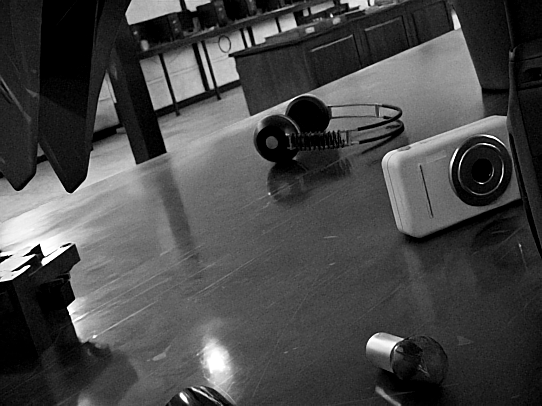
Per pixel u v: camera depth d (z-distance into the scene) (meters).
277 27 11.407
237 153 1.022
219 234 0.673
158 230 0.744
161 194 0.902
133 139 6.666
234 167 0.938
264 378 0.394
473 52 0.965
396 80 1.263
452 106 0.933
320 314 0.452
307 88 5.844
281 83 5.994
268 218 0.679
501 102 0.878
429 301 0.429
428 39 6.887
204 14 10.918
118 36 6.462
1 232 0.945
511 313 0.389
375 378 0.364
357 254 0.531
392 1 6.805
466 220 0.534
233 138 1.149
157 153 6.671
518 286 0.416
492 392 0.327
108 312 0.556
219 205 0.774
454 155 0.522
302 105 0.970
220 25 10.793
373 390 0.354
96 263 0.691
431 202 0.522
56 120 0.378
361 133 0.926
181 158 1.105
